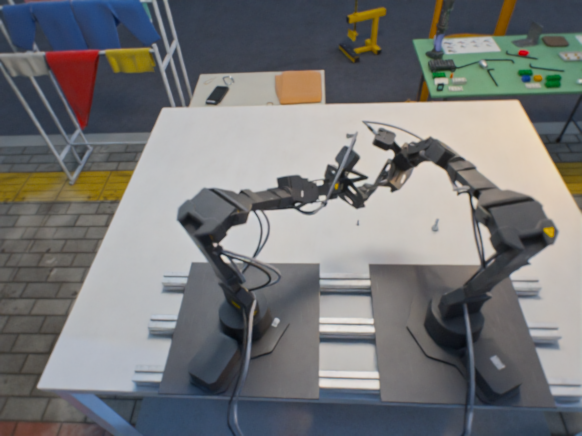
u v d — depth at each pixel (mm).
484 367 913
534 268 1191
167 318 1107
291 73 2565
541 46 2293
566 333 1057
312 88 2444
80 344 1116
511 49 2290
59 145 3188
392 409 1558
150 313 1167
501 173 1458
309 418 1554
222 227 720
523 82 2063
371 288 1125
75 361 1084
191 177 1541
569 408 949
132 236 1363
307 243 1301
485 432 1488
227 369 964
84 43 2285
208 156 1617
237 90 2513
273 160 1578
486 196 736
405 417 1537
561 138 2849
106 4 2119
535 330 1032
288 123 1731
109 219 2629
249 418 1567
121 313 1172
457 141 1589
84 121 2463
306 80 2505
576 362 1007
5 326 2158
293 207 959
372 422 1532
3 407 1885
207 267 1204
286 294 1128
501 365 913
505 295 1087
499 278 790
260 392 958
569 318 1083
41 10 2154
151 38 2241
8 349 2069
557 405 945
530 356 977
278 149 1620
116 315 1169
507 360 920
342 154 987
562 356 1018
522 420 1507
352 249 1275
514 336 1012
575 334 1054
